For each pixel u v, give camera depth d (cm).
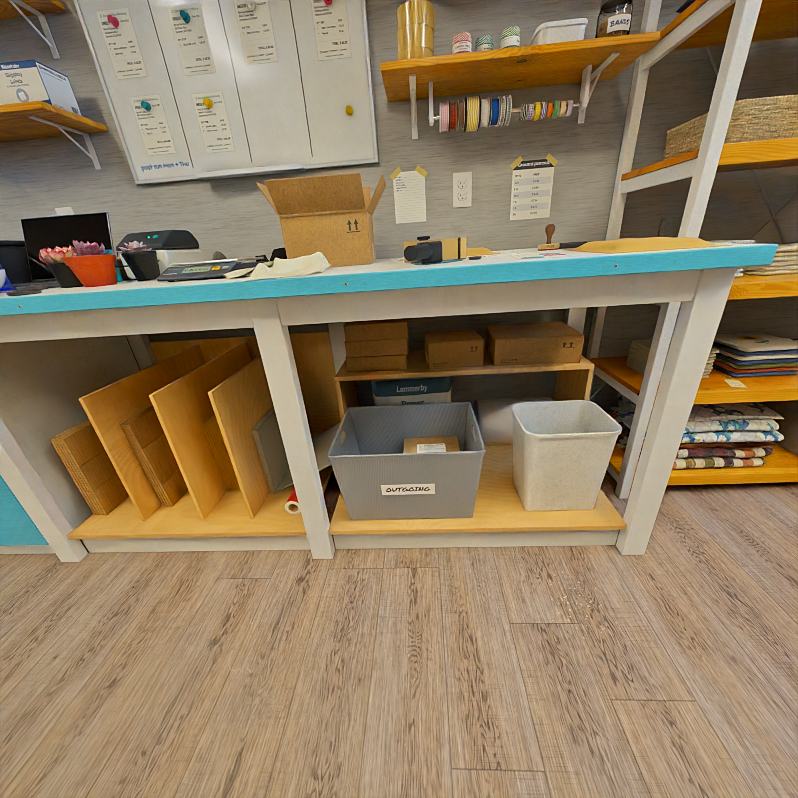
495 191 127.6
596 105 115.7
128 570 115.3
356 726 73.6
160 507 126.0
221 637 92.8
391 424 130.0
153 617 99.4
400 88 107.7
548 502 109.1
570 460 100.4
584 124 118.0
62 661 90.0
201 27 110.4
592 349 146.7
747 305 140.9
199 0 107.8
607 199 127.1
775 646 81.9
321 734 72.8
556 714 73.1
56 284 101.8
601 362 142.0
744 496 126.9
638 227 130.6
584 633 87.5
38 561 121.6
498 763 66.9
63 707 80.5
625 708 73.3
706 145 84.1
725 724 69.9
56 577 114.7
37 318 83.0
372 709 76.1
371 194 129.7
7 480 105.1
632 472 124.8
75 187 132.9
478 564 108.2
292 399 89.0
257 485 120.6
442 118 107.1
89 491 119.3
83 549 121.6
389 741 71.0
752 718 70.4
